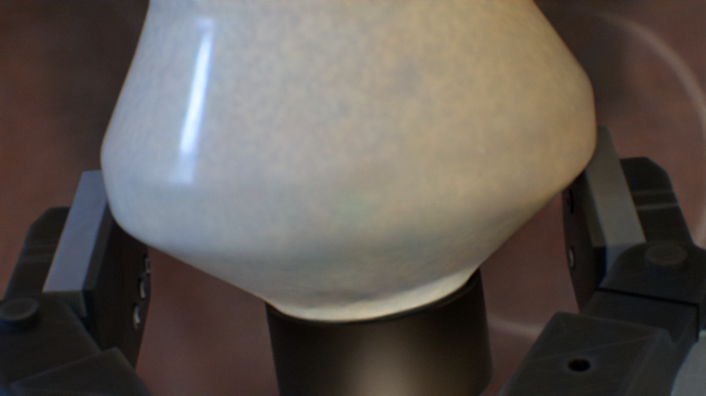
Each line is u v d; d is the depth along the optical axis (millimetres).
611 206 205
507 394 160
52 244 219
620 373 162
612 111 250
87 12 256
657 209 212
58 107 254
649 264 188
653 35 251
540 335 169
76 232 212
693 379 189
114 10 256
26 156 253
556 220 248
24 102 254
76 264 205
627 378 161
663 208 212
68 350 185
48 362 183
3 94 255
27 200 252
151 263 250
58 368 173
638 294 184
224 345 248
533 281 247
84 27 255
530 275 247
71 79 254
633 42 251
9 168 253
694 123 249
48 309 193
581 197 208
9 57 255
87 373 171
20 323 189
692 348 187
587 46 251
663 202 213
